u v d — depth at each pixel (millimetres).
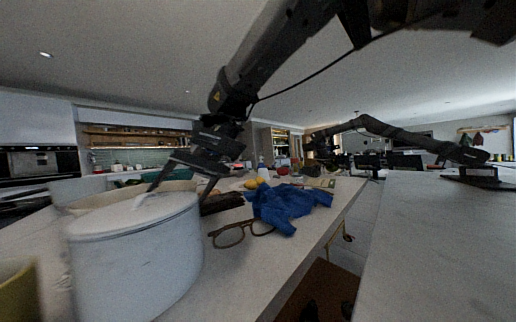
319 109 3171
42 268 191
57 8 813
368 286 118
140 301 117
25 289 101
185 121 2692
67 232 111
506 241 161
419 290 112
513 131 4612
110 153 2197
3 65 1240
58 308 137
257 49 148
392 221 217
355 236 1203
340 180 612
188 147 2993
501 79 2135
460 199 284
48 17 860
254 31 143
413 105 3291
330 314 272
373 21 116
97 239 108
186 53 1224
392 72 1744
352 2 94
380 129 505
